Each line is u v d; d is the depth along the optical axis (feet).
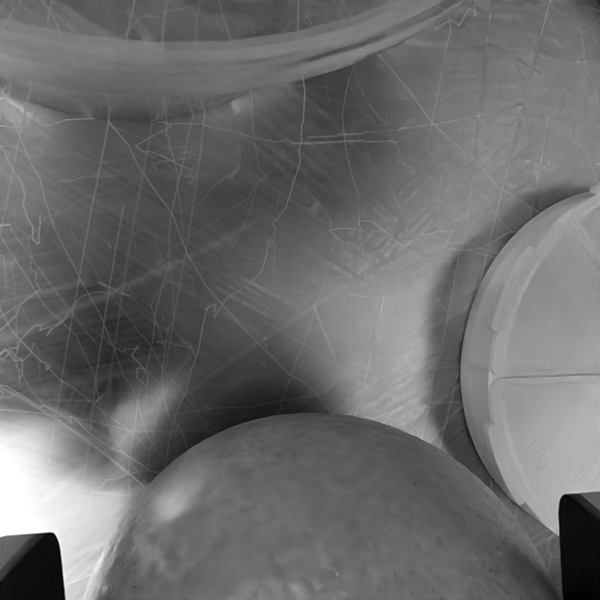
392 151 0.471
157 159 0.424
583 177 0.520
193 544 0.269
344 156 0.461
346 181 0.463
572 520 0.300
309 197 0.456
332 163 0.459
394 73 0.468
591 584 0.284
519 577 0.275
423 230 0.482
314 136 0.454
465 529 0.276
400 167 0.474
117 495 0.430
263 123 0.443
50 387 0.414
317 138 0.455
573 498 0.297
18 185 0.402
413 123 0.475
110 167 0.416
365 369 0.476
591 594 0.285
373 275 0.473
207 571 0.258
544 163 0.509
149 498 0.317
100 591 0.291
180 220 0.431
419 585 0.248
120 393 0.427
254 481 0.286
